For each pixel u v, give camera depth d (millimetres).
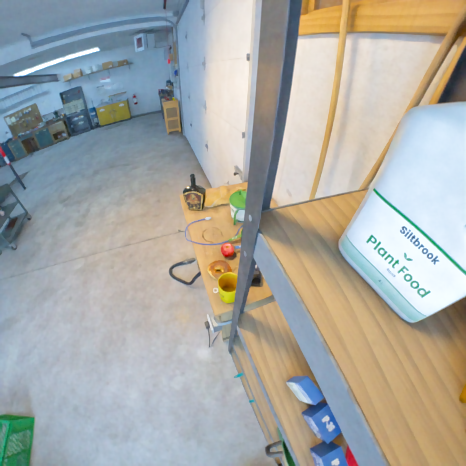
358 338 134
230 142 1511
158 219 2242
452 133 62
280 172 1033
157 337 1319
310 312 156
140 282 1652
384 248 141
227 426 881
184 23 1839
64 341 1148
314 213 250
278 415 356
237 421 908
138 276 1695
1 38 1100
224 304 704
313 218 243
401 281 131
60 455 537
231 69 1068
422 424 68
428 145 79
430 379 91
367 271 166
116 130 5240
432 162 81
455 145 63
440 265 93
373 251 153
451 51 154
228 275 688
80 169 3332
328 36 404
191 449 748
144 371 1117
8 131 4117
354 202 275
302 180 866
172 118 4179
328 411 304
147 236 2049
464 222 71
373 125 427
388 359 115
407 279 124
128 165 3279
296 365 456
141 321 1397
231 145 1508
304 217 244
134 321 1390
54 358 1020
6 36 1118
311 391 321
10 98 3446
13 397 687
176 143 3972
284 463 446
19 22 998
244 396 1039
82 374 997
